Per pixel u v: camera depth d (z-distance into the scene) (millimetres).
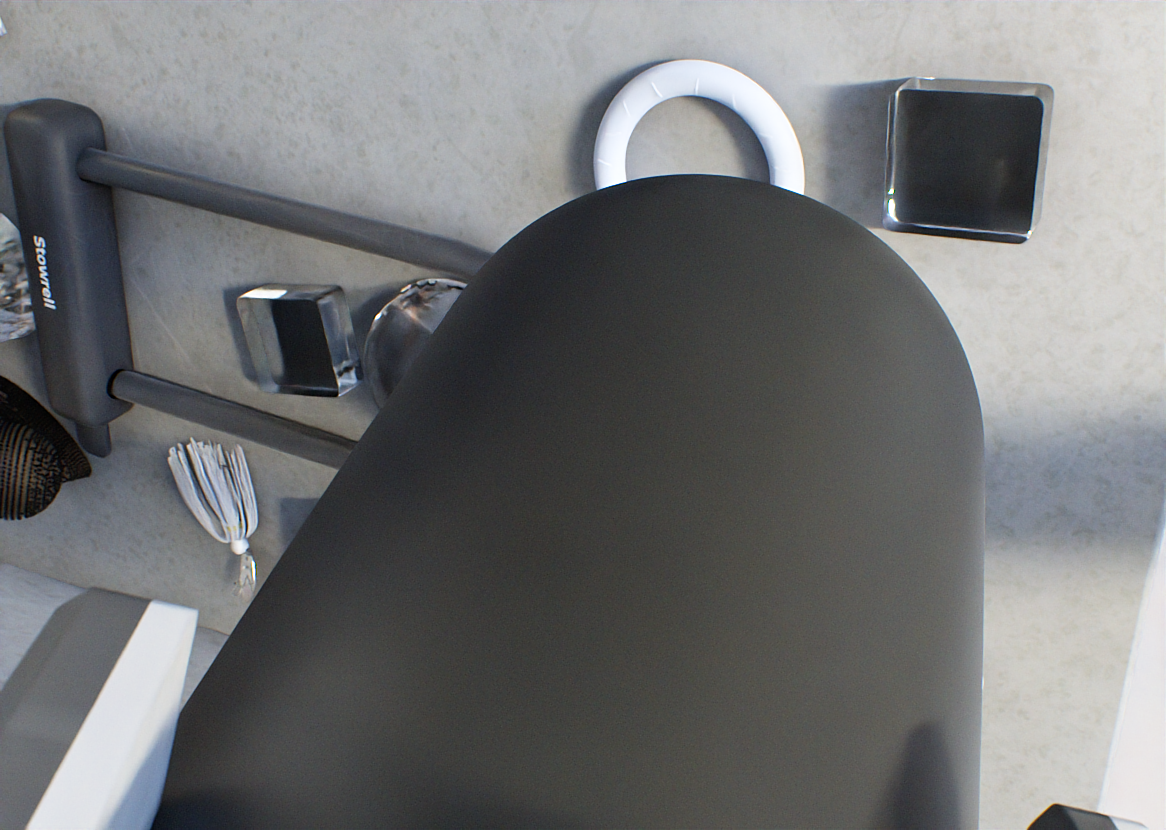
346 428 646
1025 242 454
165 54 594
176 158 619
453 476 120
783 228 157
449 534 113
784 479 122
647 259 148
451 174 551
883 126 459
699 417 125
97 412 678
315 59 557
